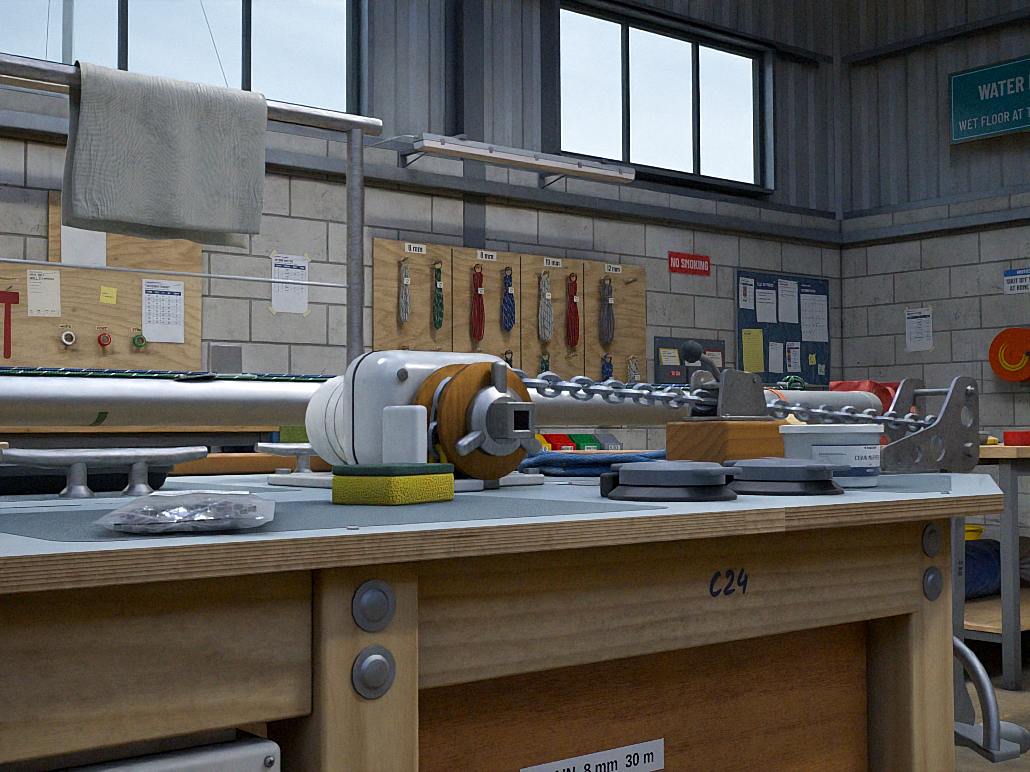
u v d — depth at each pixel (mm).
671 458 1593
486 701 951
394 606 807
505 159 7021
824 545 1124
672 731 1071
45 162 6003
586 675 1014
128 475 1268
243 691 753
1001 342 8515
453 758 931
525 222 7805
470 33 7592
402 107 7528
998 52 9003
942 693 1245
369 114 7178
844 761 1211
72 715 690
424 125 7588
